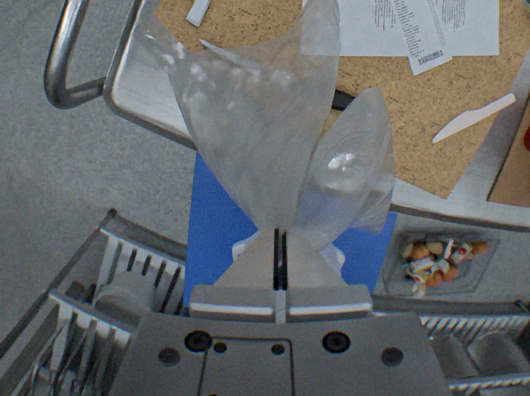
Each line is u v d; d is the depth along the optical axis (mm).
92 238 971
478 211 457
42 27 1225
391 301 1230
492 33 469
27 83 1206
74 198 1187
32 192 1174
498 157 464
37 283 1133
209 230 468
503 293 1257
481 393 655
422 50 461
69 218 1178
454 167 455
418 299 1237
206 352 62
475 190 459
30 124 1196
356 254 477
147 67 445
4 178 1167
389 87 457
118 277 985
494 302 1252
